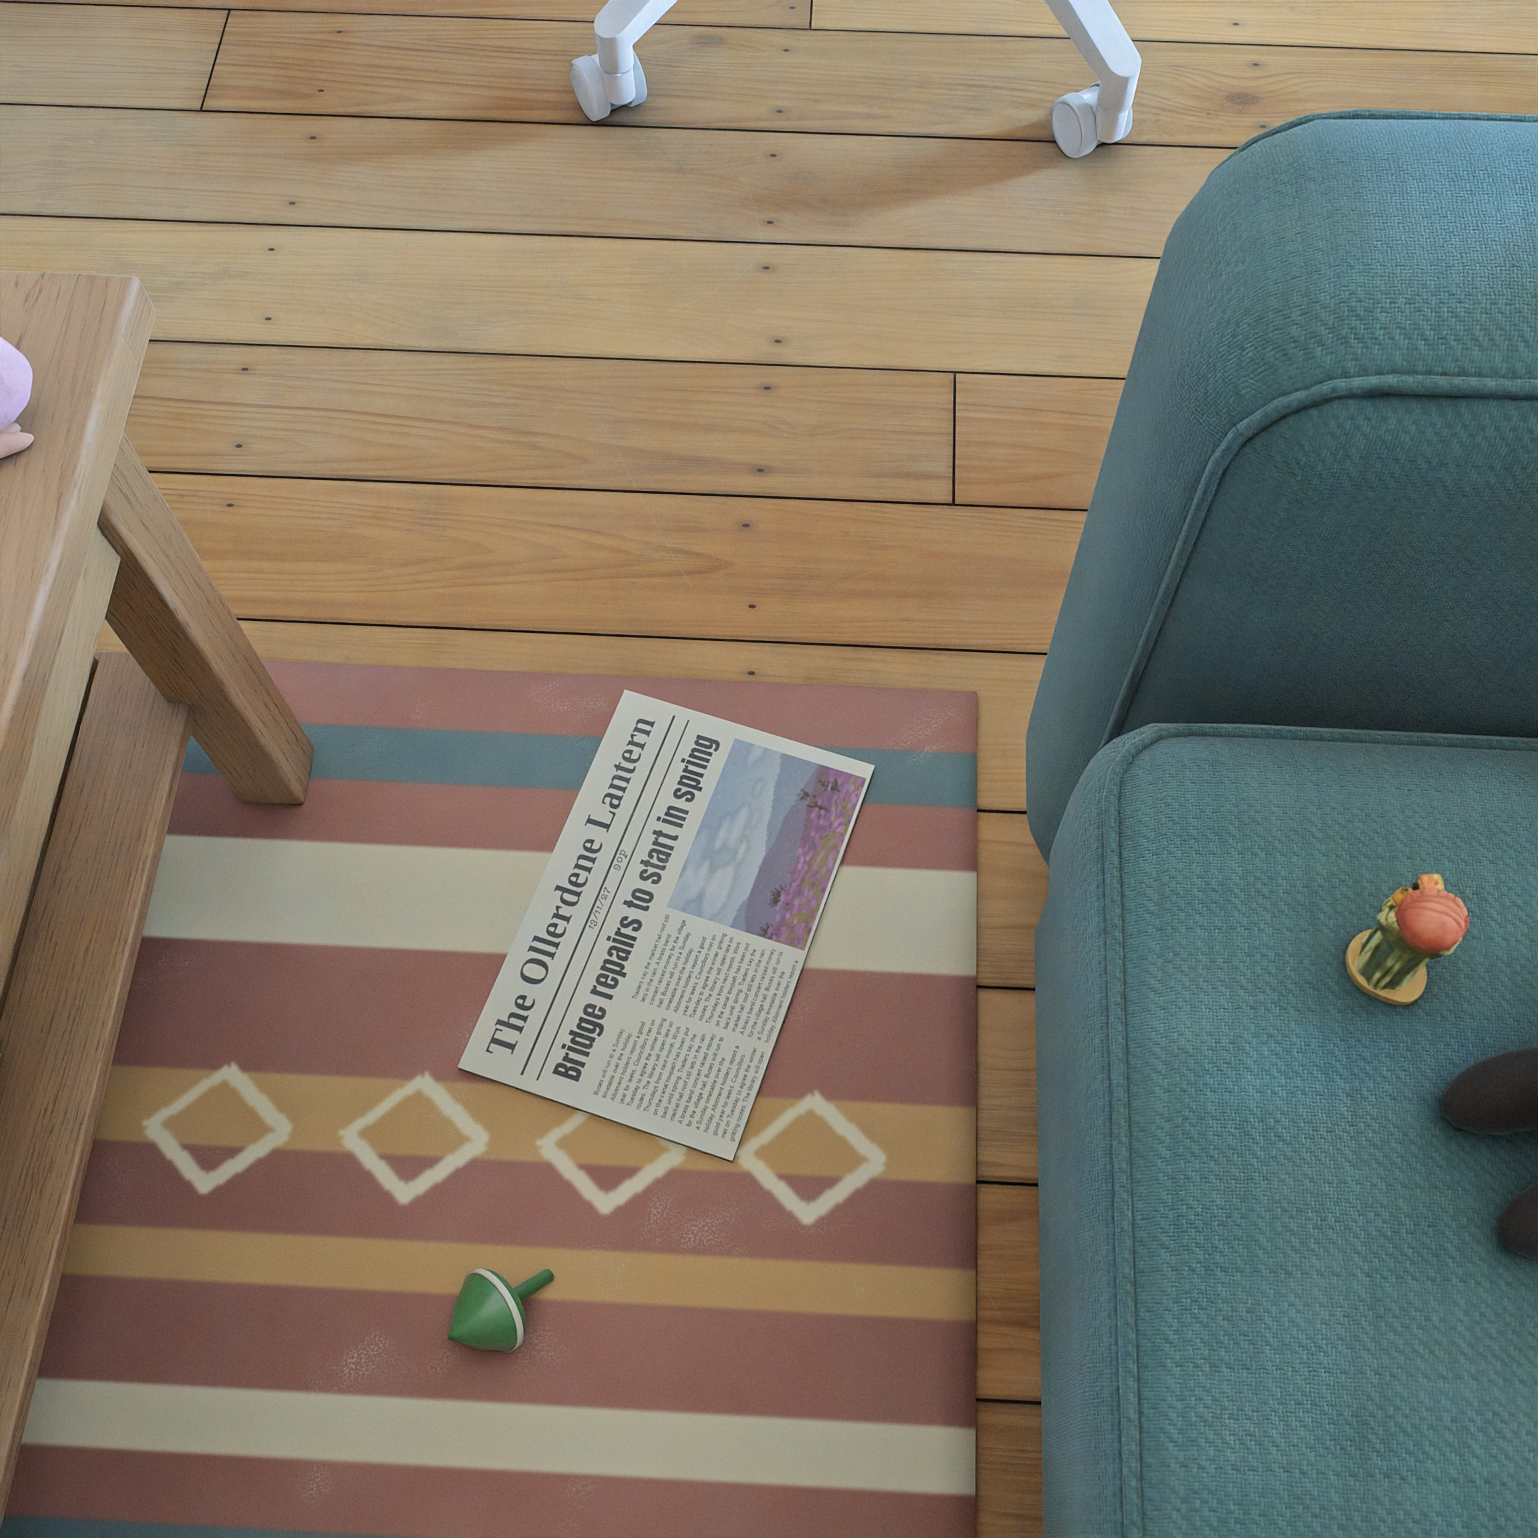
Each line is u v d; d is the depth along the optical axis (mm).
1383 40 1404
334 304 1276
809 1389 924
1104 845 616
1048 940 686
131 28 1411
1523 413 509
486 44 1402
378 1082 1001
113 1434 914
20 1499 899
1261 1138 550
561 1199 970
